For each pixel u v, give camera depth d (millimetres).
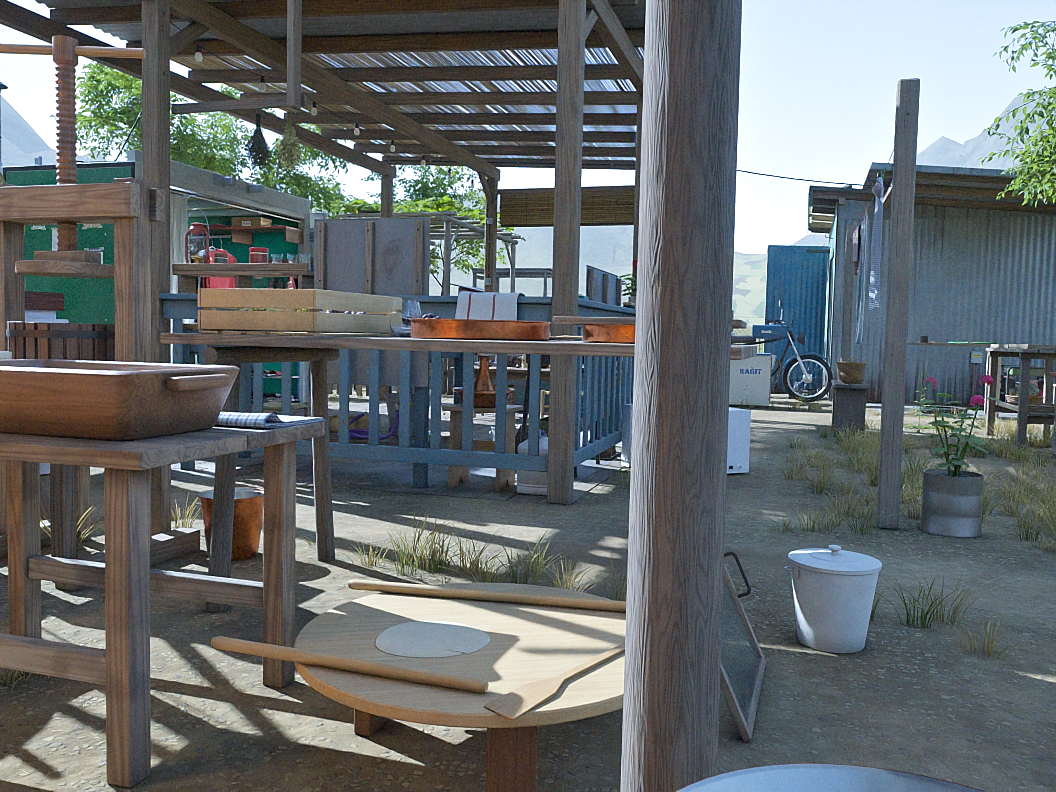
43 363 1848
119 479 1413
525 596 1782
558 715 1286
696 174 915
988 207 10816
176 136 16459
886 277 11171
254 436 1642
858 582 2111
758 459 5644
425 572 2790
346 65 6241
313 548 3066
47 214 2709
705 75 911
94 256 2763
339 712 1749
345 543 3150
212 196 7096
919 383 11121
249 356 2433
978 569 2984
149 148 4510
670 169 923
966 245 10881
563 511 3817
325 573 2753
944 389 11046
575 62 3826
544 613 1731
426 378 4219
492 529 3431
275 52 5467
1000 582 2825
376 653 1494
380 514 3667
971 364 10944
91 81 16871
